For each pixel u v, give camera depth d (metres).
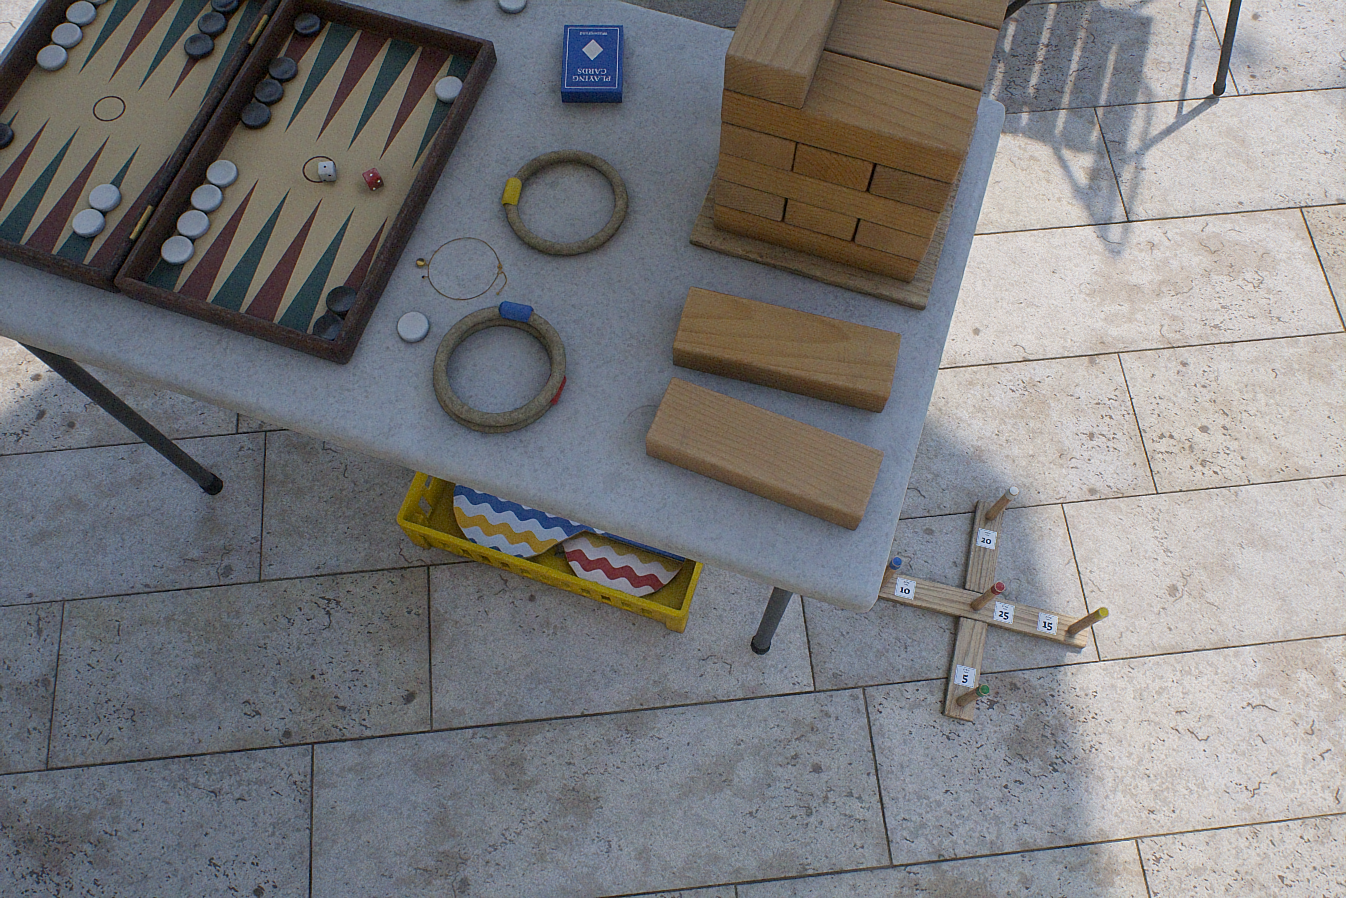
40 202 1.100
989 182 2.000
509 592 1.711
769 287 1.074
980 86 0.892
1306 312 1.903
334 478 1.780
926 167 0.895
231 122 1.129
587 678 1.662
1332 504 1.771
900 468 1.004
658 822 1.585
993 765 1.616
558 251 1.076
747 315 1.015
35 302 1.064
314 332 1.037
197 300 1.030
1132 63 2.105
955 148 0.869
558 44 1.185
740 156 0.962
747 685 1.659
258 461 1.790
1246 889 1.553
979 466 1.793
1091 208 1.980
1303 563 1.734
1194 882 1.557
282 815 1.586
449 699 1.649
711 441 0.968
